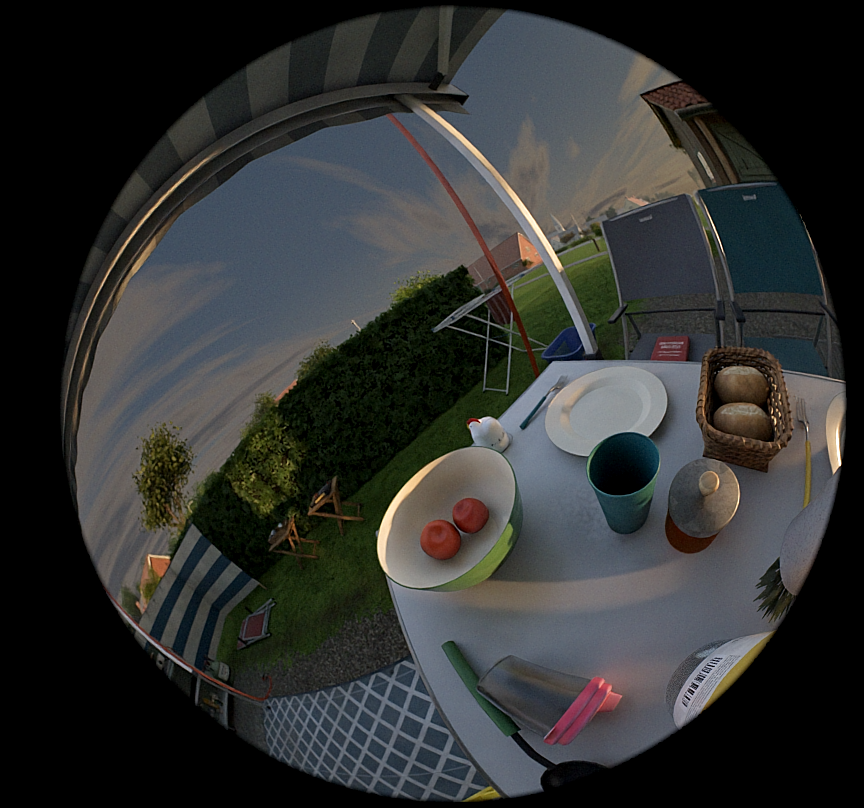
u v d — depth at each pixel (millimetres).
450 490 410
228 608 1145
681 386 265
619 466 209
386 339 2518
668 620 73
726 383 153
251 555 1879
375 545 1486
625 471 209
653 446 155
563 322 2922
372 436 2539
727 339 725
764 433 75
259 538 1906
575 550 217
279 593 1416
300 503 2225
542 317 3743
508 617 188
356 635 798
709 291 376
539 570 223
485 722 65
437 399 2738
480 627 191
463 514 320
